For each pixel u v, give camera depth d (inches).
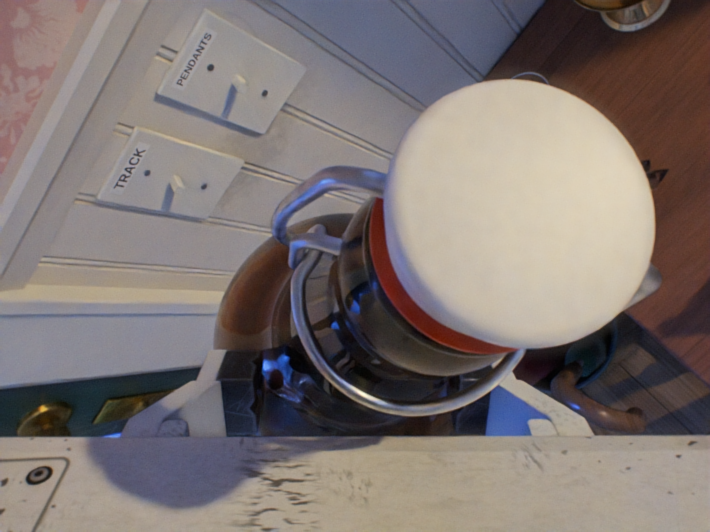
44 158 15.01
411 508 3.82
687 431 50.18
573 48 24.29
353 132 23.50
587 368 31.60
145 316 22.58
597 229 1.99
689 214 21.62
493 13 23.67
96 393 25.66
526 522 3.72
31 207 15.83
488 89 2.05
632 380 52.76
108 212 18.51
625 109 23.04
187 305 23.54
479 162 1.99
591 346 33.03
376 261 2.35
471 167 1.98
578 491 3.96
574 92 24.16
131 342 23.22
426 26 21.68
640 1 20.20
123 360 23.76
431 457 4.25
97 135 15.93
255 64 17.71
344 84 21.14
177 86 16.52
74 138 15.20
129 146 16.98
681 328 21.54
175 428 4.99
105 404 26.49
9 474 4.07
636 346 50.68
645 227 2.01
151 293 22.34
